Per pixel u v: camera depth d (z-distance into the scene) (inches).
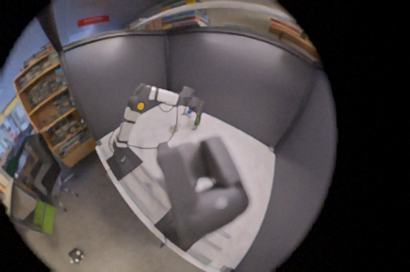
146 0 28.06
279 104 15.38
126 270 15.82
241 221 11.89
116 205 39.61
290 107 12.65
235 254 7.10
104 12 29.94
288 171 10.53
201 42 22.58
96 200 40.41
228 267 4.98
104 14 32.66
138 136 31.59
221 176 3.96
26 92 19.07
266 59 12.42
